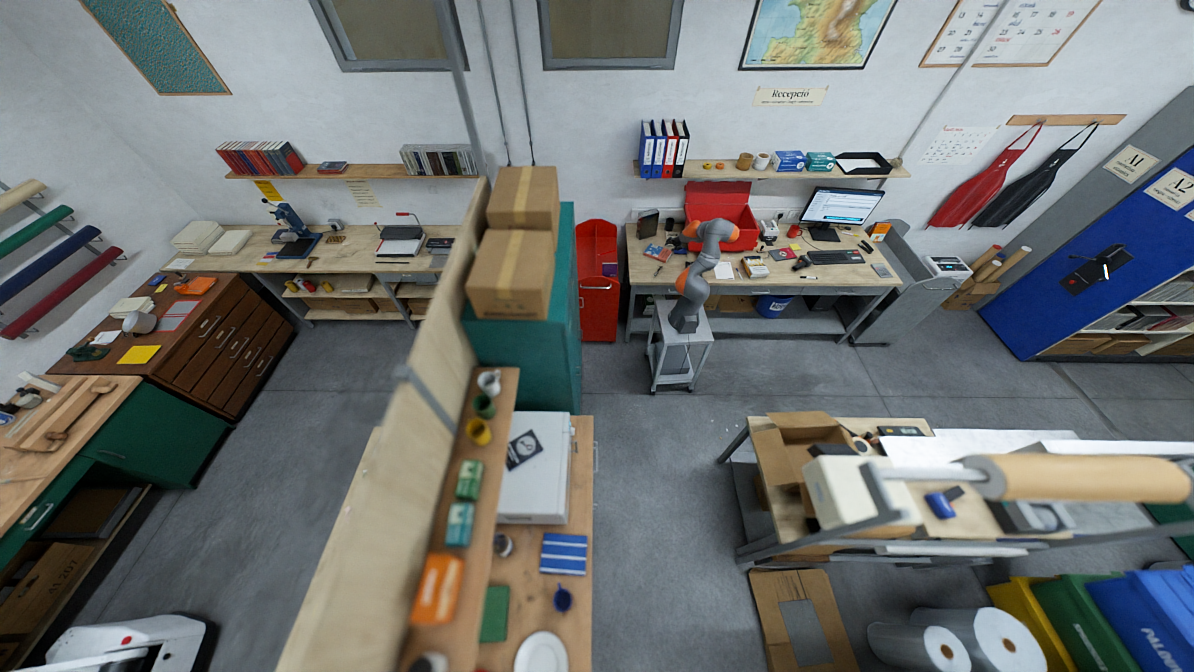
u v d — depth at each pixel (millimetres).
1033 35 2259
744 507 2528
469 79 2512
